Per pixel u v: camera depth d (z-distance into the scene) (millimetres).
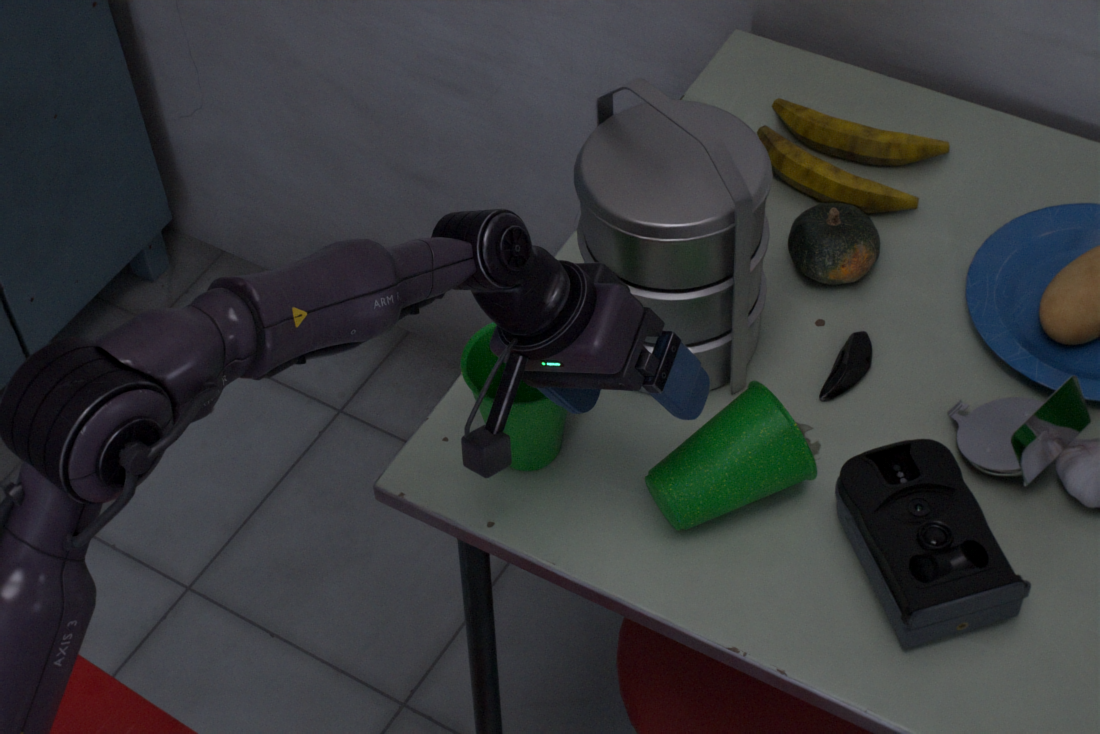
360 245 1039
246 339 964
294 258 2519
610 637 2127
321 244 2453
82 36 2218
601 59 1885
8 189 2206
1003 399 1354
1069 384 1285
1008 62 1588
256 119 2332
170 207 2618
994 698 1208
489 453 1147
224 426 2396
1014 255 1454
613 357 1151
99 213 2376
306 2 2102
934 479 1271
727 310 1338
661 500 1304
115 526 2302
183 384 934
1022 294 1438
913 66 1653
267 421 2395
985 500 1315
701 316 1330
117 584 2242
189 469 2353
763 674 1248
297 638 2166
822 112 1606
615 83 1898
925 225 1503
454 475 1375
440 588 2195
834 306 1453
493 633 1555
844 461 1350
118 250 2440
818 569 1289
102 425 893
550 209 2111
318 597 2202
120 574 2252
